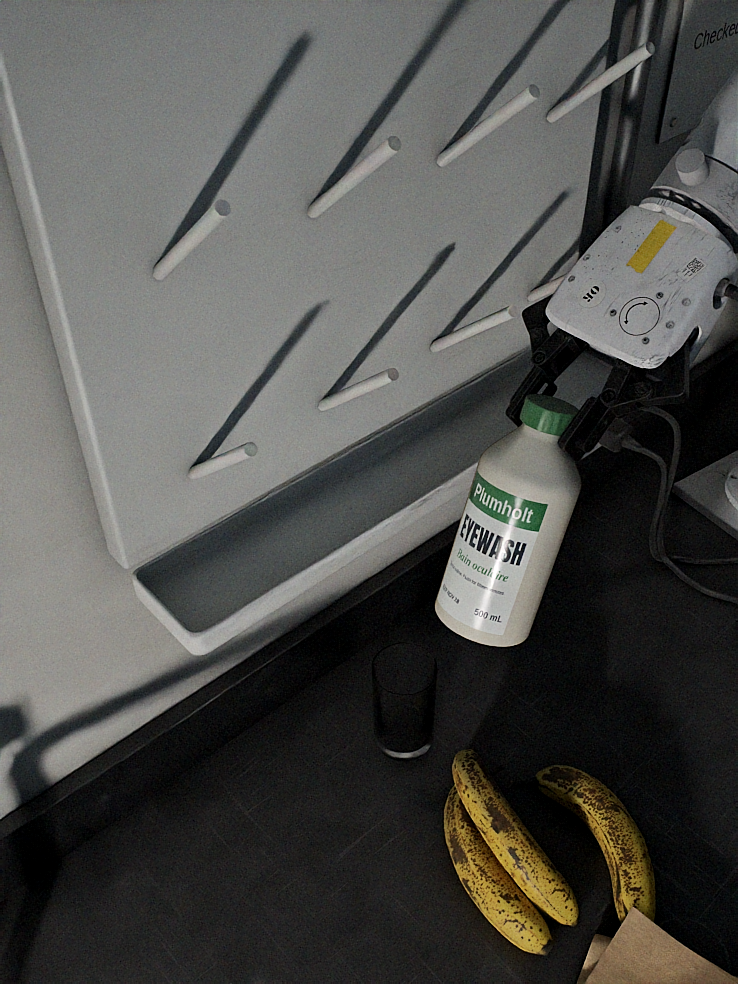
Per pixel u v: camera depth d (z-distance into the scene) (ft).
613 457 4.157
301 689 3.403
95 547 2.509
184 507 2.510
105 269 2.004
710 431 4.465
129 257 2.028
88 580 2.550
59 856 2.950
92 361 2.096
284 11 1.983
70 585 2.517
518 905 2.736
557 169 2.847
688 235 2.158
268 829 3.035
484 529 2.256
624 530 3.995
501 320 2.585
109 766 2.903
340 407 2.728
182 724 3.034
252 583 2.551
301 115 2.141
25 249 1.973
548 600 3.719
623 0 2.823
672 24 3.035
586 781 3.023
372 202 2.416
